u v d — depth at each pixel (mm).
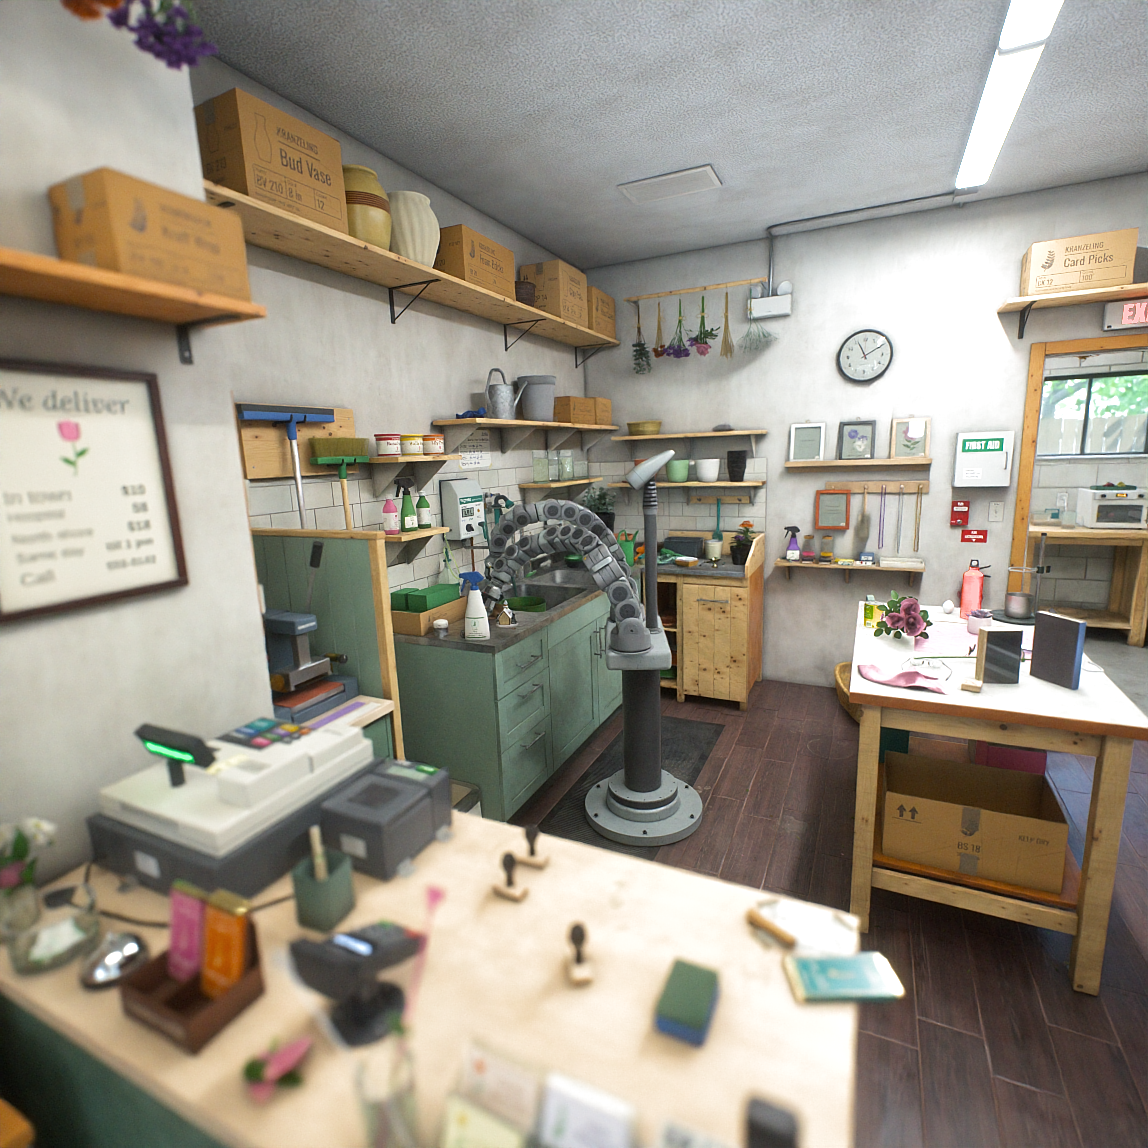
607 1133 616
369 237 2314
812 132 2620
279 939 969
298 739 1320
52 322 1099
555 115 2416
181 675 1337
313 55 2008
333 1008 844
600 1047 775
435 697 2673
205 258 1159
